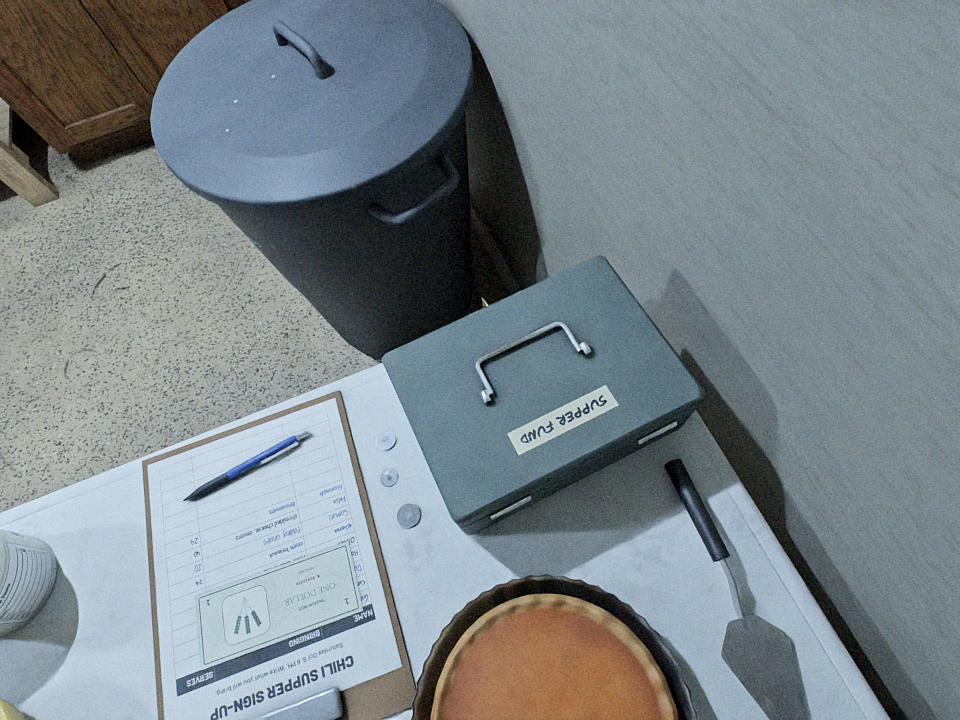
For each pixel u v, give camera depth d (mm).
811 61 322
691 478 518
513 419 468
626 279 710
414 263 1056
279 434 575
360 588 500
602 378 476
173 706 472
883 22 273
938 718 442
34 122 1664
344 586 501
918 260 305
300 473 554
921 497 369
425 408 480
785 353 451
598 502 517
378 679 467
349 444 564
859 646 514
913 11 258
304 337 1500
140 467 578
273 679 474
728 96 399
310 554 518
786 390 469
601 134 619
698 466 522
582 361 485
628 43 497
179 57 955
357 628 485
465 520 437
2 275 1710
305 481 550
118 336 1563
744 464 594
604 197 678
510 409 472
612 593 454
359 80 847
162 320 1573
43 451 1424
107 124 1730
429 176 896
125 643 503
